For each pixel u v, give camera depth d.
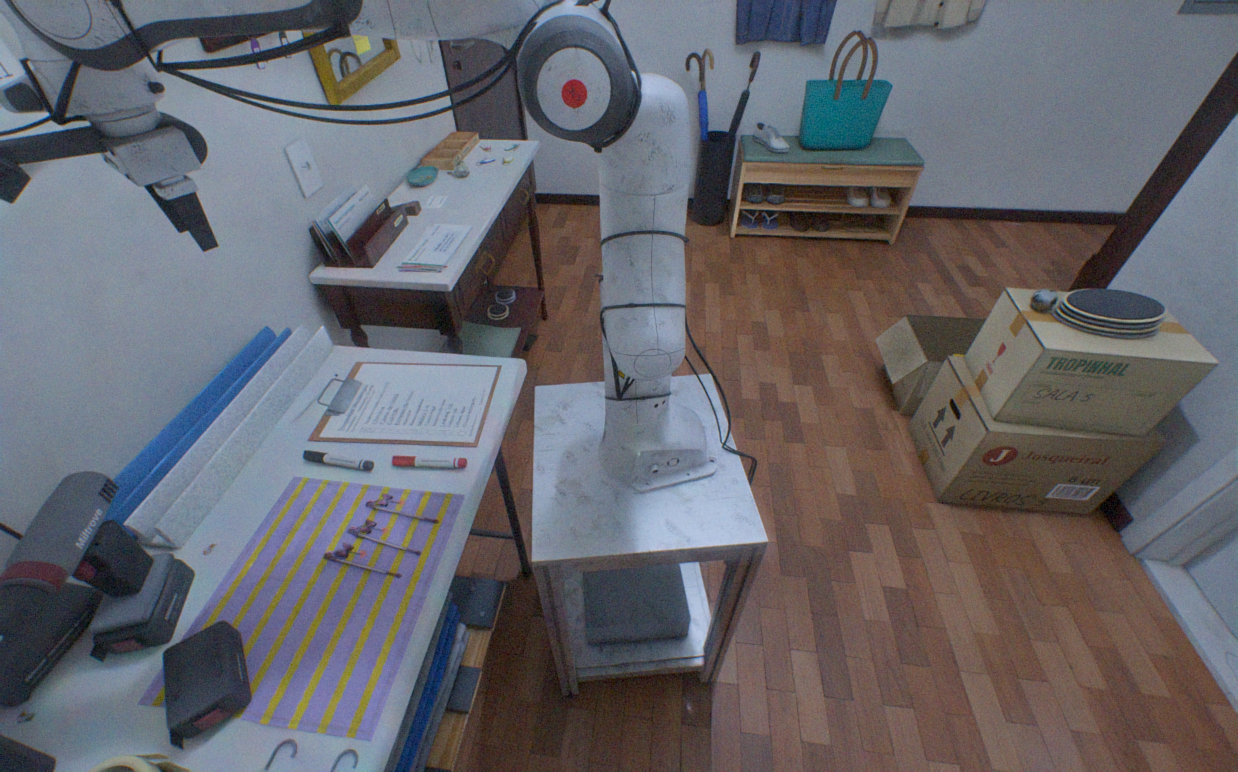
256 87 1.132
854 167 2.678
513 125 2.888
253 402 1.010
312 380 1.109
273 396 1.002
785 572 1.551
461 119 2.165
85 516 0.628
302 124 1.278
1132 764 1.197
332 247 1.289
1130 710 1.274
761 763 1.214
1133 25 2.446
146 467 0.890
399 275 1.295
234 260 1.109
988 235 2.991
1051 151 2.844
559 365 2.254
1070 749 1.220
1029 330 1.384
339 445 0.975
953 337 2.052
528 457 1.890
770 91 2.829
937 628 1.425
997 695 1.304
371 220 1.376
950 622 1.435
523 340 2.115
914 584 1.515
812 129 2.675
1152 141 2.750
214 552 0.820
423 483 0.907
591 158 3.202
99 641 0.680
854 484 1.772
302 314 1.329
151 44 0.423
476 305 2.304
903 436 1.921
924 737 1.244
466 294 1.441
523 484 1.804
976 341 1.631
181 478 0.866
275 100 0.460
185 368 1.015
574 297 2.631
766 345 2.320
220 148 1.055
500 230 1.687
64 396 0.813
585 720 1.286
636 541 0.864
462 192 1.649
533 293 2.362
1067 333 1.354
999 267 2.742
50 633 0.692
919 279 2.676
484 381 1.088
